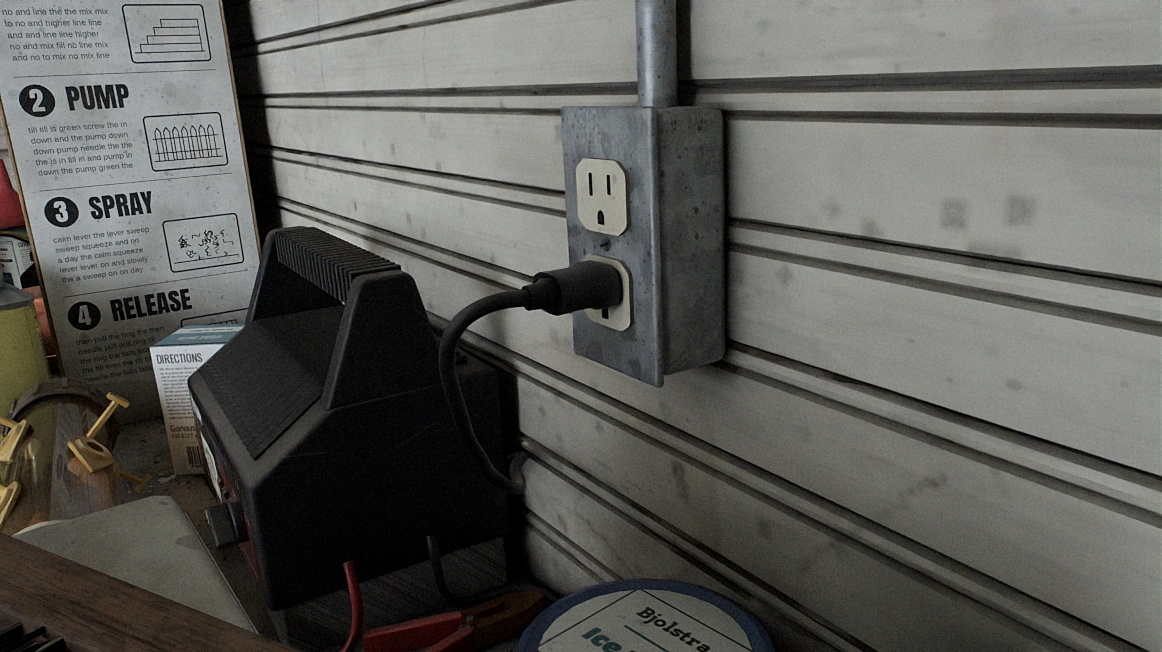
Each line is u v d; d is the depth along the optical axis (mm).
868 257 295
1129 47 215
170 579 262
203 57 843
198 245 877
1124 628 245
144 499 314
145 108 827
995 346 262
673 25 339
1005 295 258
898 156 277
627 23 377
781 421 346
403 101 598
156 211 851
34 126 784
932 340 280
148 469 769
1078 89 228
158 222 854
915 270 280
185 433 741
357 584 493
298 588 486
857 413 314
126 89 815
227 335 743
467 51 504
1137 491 235
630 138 325
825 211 306
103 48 799
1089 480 246
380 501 501
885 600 318
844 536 333
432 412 506
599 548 490
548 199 462
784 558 360
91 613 175
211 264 887
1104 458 243
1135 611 242
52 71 782
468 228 550
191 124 850
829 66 292
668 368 346
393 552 512
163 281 867
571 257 376
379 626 524
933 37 258
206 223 877
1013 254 251
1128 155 221
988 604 282
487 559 553
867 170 288
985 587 282
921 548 303
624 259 344
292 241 595
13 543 206
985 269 260
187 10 828
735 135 336
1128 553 240
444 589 520
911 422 294
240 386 563
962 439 278
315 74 742
